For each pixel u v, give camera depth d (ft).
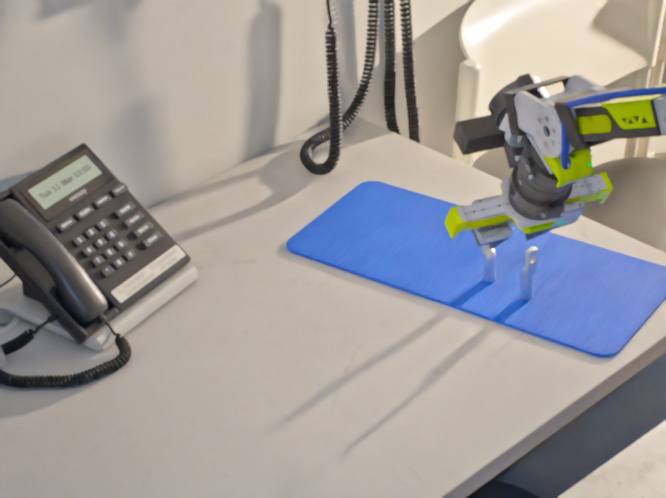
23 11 5.543
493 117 4.987
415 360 5.300
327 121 6.928
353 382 5.215
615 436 6.281
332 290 5.716
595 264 5.724
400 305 5.599
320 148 6.697
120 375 5.344
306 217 6.193
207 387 5.248
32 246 5.422
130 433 5.059
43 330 5.619
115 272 5.620
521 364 5.238
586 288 5.590
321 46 6.712
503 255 5.822
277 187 6.423
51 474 4.905
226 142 6.525
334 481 4.780
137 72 6.030
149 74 6.077
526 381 5.154
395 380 5.209
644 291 5.547
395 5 6.952
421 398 5.113
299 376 5.266
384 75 6.998
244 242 6.058
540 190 4.907
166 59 6.110
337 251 5.929
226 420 5.083
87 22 5.764
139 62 6.017
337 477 4.796
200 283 5.821
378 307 5.598
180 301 5.723
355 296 5.671
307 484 4.777
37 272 5.494
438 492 4.703
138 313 5.575
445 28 7.265
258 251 5.992
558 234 5.925
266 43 6.468
